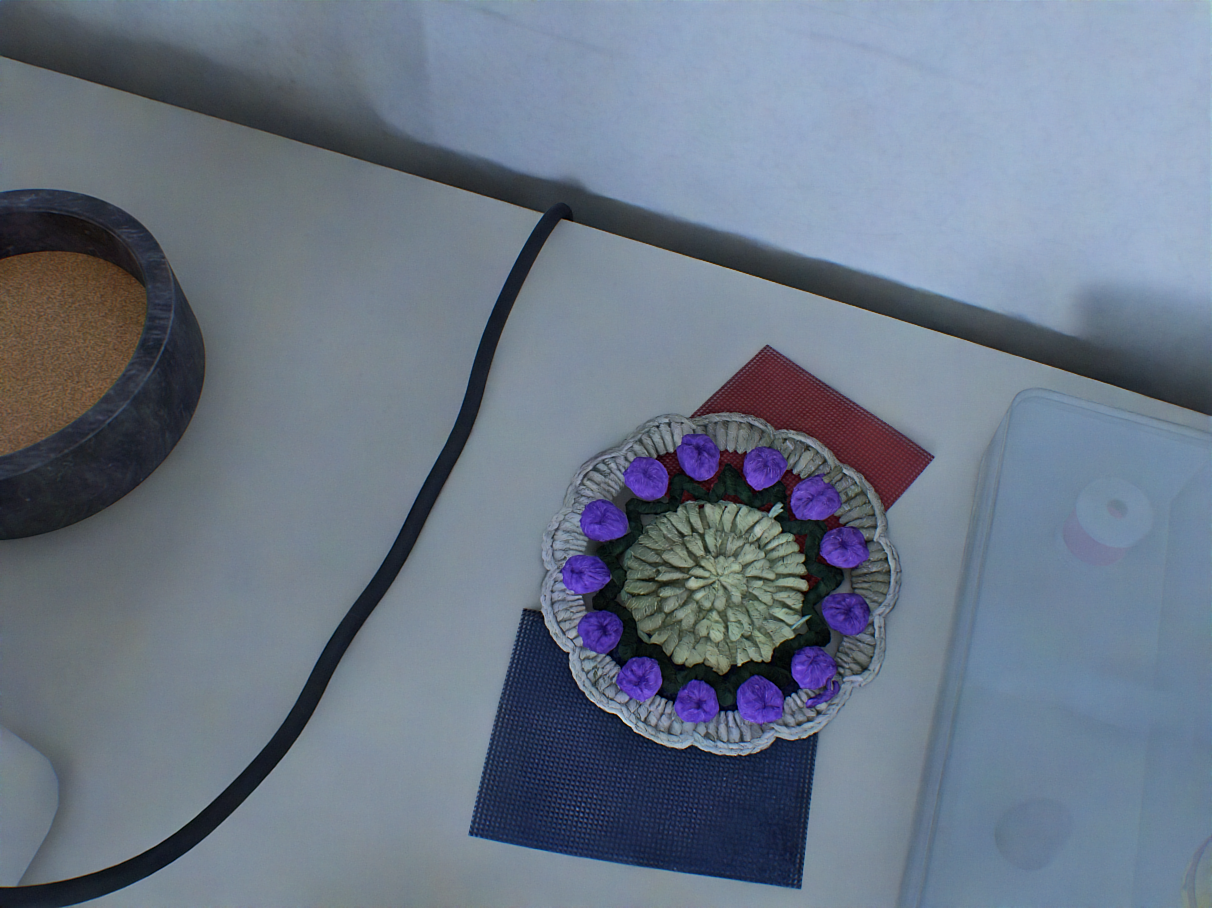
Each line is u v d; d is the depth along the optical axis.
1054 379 0.434
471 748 0.362
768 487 0.404
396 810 0.352
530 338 0.441
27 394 0.407
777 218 0.459
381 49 0.461
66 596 0.386
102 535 0.398
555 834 0.347
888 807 0.354
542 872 0.343
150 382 0.386
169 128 0.497
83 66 0.542
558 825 0.348
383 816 0.351
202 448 0.416
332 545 0.397
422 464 0.413
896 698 0.371
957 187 0.412
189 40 0.499
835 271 0.472
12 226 0.427
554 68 0.436
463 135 0.486
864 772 0.359
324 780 0.357
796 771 0.358
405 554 0.390
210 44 0.496
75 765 0.358
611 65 0.424
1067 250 0.417
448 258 0.461
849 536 0.391
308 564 0.393
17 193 0.424
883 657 0.373
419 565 0.394
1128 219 0.395
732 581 0.386
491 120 0.472
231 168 0.485
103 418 0.375
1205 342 0.428
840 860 0.346
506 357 0.437
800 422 0.422
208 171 0.484
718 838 0.347
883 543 0.392
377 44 0.459
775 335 0.443
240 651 0.377
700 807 0.352
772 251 0.476
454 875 0.343
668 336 0.442
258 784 0.342
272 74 0.498
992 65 0.365
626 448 0.409
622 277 0.457
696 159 0.448
